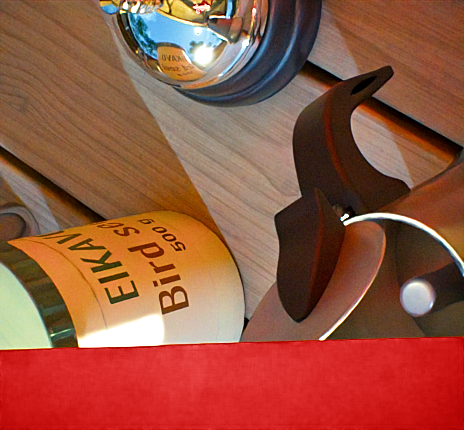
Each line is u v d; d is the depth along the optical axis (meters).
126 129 0.649
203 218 0.627
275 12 0.557
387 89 0.560
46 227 0.691
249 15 0.548
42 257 0.534
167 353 0.063
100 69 0.654
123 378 0.060
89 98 0.660
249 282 0.616
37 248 0.542
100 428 0.056
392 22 0.554
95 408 0.058
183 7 0.540
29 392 0.059
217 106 0.599
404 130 0.559
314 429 0.056
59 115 0.674
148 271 0.567
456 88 0.541
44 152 0.684
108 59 0.650
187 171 0.629
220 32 0.545
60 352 0.064
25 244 0.545
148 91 0.637
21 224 0.688
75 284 0.530
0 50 0.693
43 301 0.504
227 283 0.607
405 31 0.551
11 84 0.692
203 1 0.539
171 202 0.638
